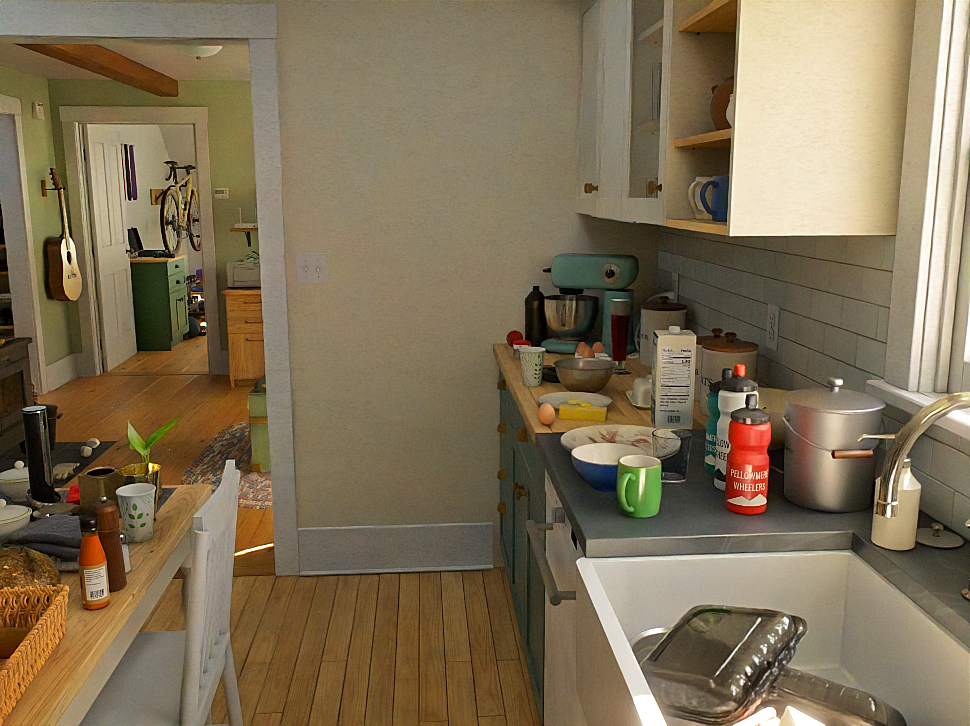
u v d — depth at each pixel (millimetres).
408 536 3528
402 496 3514
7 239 6398
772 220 1684
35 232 6591
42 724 1263
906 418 1676
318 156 3243
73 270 6911
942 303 1613
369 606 3258
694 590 1525
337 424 3438
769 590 1536
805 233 1693
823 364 2019
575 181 3333
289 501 3462
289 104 3200
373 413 3441
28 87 6513
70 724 1462
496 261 3367
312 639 3020
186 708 1751
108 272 7501
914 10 1630
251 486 4563
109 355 7475
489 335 3419
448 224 3326
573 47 3240
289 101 3198
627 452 1811
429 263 3348
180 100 6951
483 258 3361
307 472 3465
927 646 1302
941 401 1111
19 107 6306
